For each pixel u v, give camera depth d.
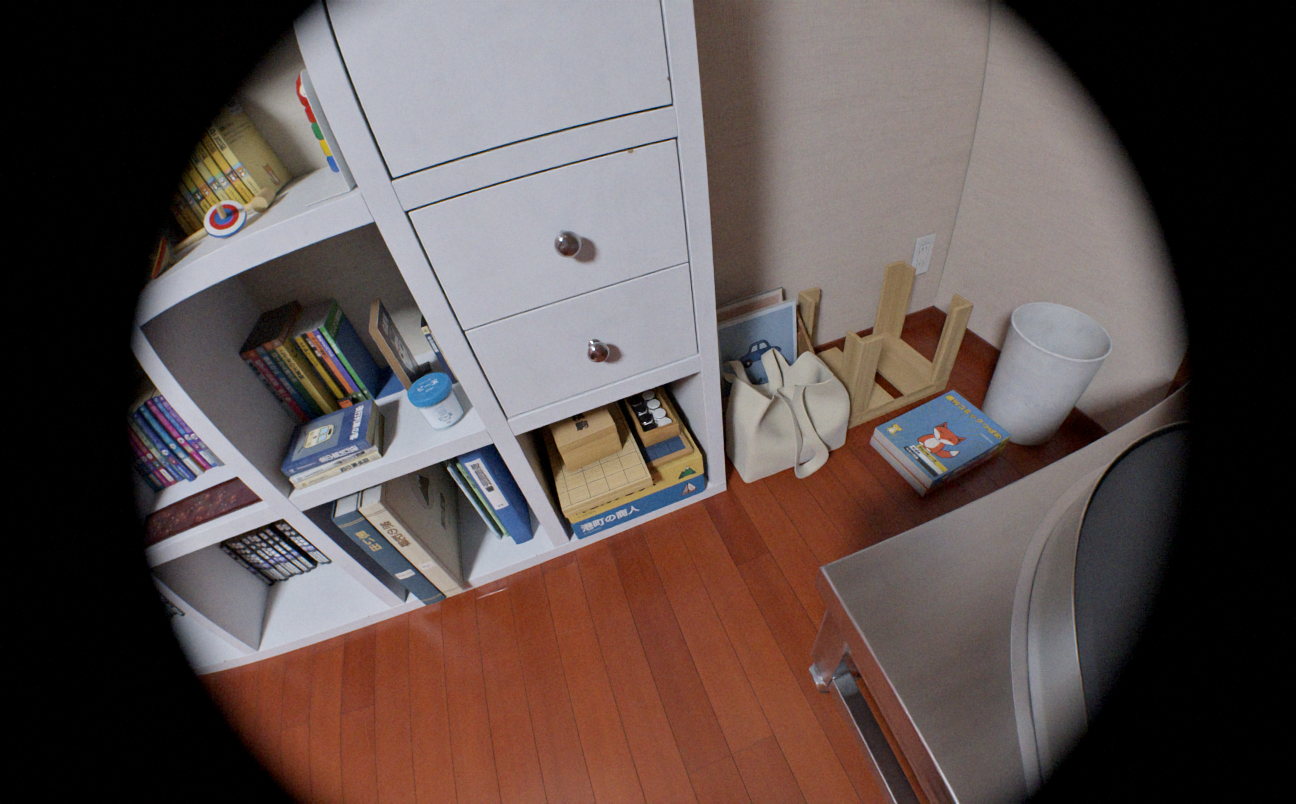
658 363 0.775
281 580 1.010
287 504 0.685
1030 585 0.458
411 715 0.805
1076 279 0.942
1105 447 0.563
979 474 1.013
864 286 1.254
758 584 0.913
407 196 0.493
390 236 0.512
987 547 0.500
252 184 0.539
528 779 0.714
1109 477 0.448
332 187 0.517
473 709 0.806
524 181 0.531
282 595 0.982
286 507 0.687
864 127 0.953
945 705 0.397
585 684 0.820
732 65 0.791
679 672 0.815
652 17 0.464
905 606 0.471
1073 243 0.918
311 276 0.755
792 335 1.110
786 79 0.837
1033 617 0.423
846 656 0.559
